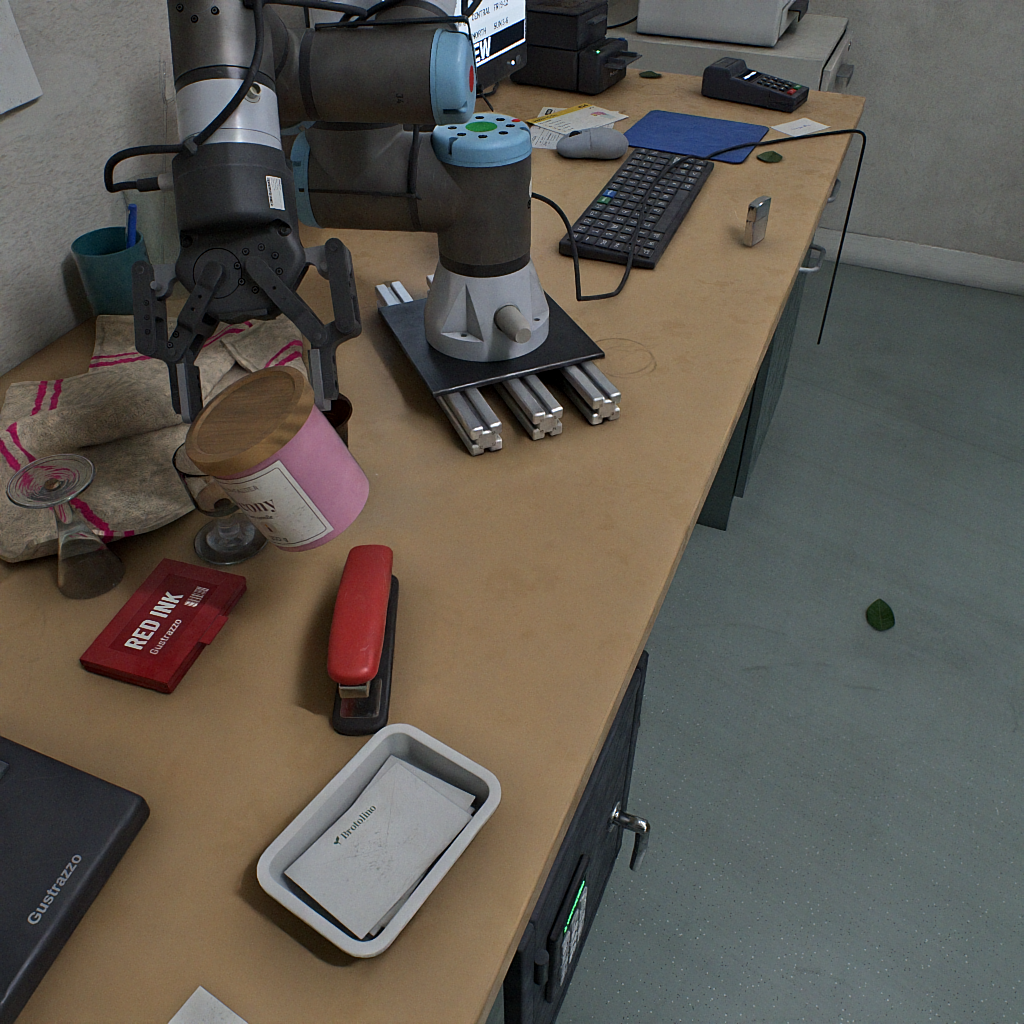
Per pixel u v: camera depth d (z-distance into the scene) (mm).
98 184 1023
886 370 2325
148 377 946
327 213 844
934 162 2519
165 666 643
